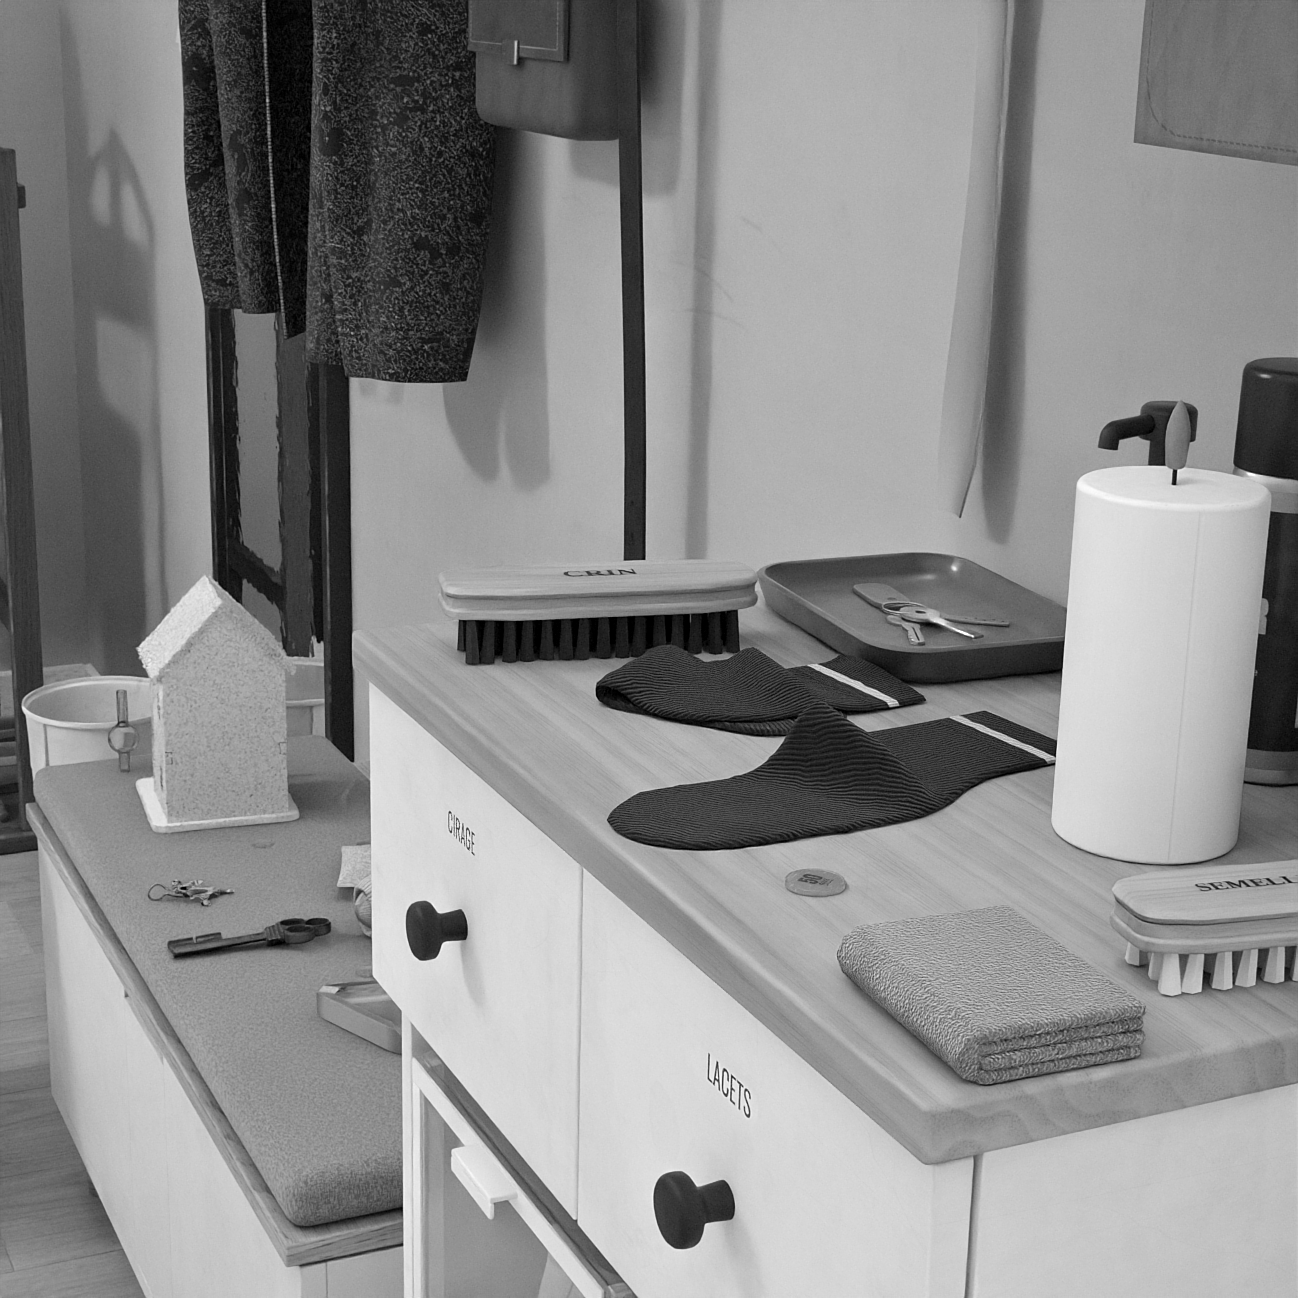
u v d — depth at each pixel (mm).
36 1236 2324
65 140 3712
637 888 946
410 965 1257
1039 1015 772
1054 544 1329
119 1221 2121
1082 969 808
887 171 1454
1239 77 1025
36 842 3313
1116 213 1246
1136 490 940
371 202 1953
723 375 1688
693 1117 937
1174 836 955
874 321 1487
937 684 1196
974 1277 785
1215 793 955
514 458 2079
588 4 1681
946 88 1384
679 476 1772
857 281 1501
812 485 1583
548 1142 1091
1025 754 1082
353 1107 1624
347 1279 1555
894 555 1369
